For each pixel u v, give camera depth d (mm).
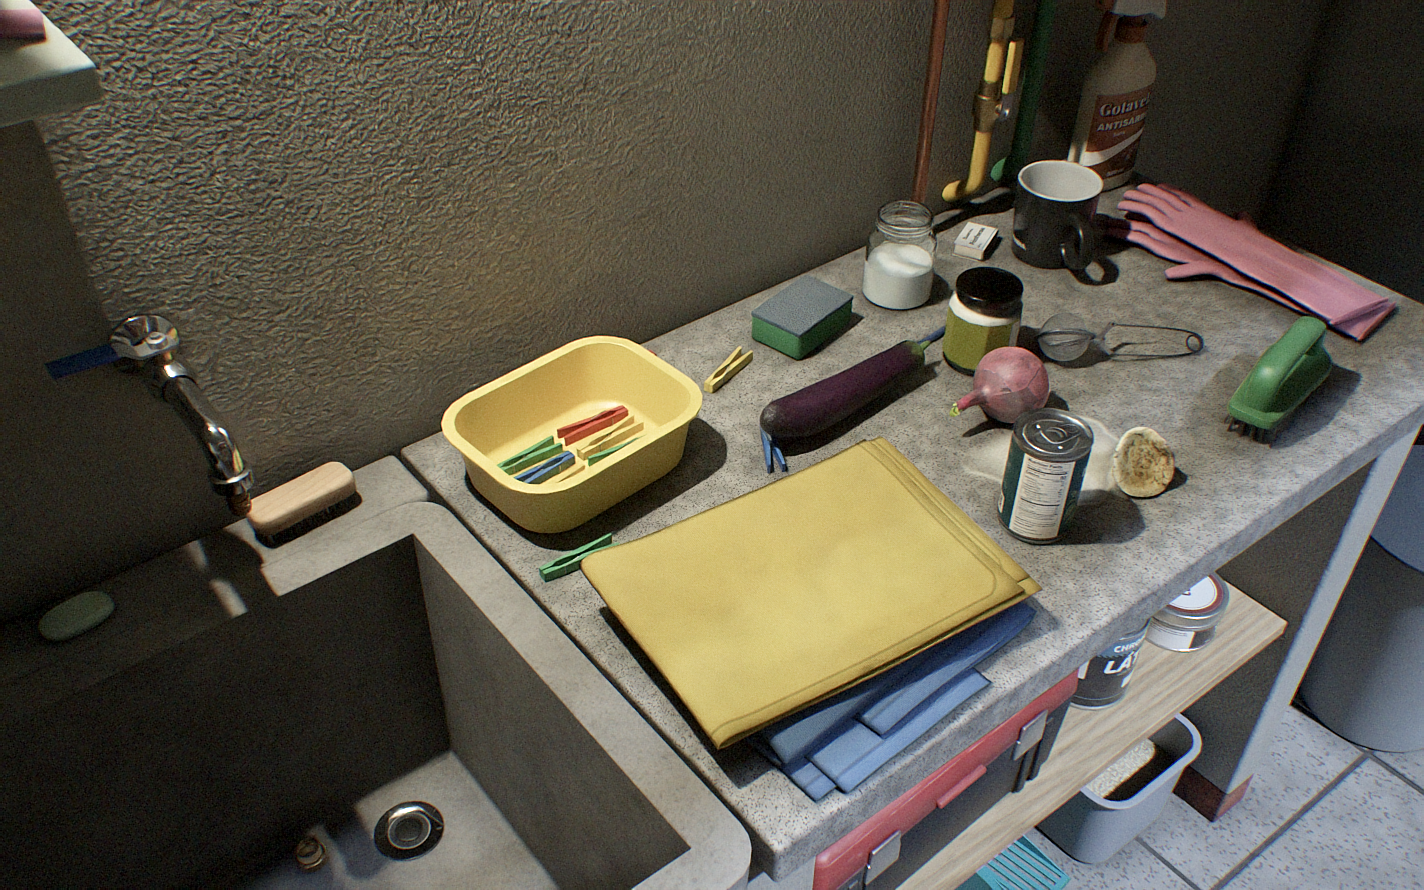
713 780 954
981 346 1291
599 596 1092
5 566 1050
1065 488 1095
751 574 1045
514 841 1252
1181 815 1938
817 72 1321
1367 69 1895
